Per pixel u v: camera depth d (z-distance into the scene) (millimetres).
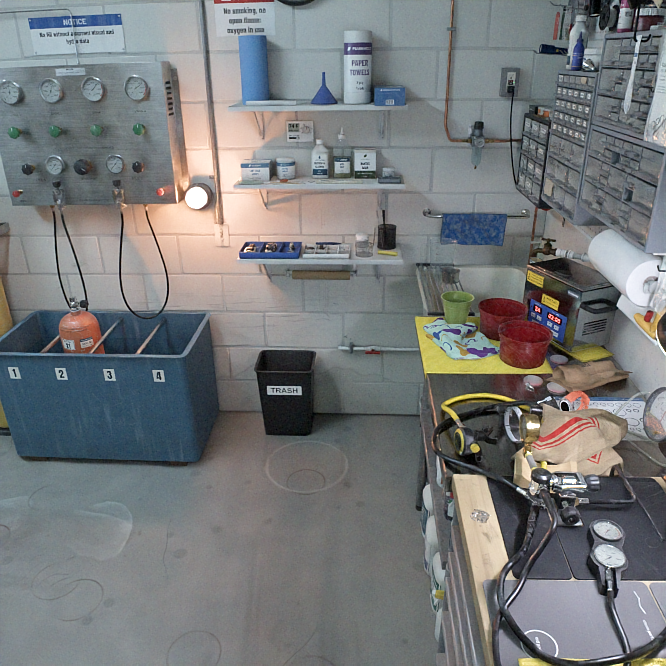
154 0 2391
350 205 2727
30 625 2023
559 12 2199
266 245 2616
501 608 987
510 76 2406
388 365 3086
